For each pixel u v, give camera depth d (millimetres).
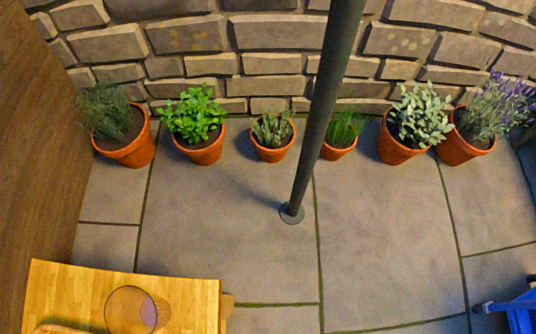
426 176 1077
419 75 975
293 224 984
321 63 365
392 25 779
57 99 835
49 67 772
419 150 911
